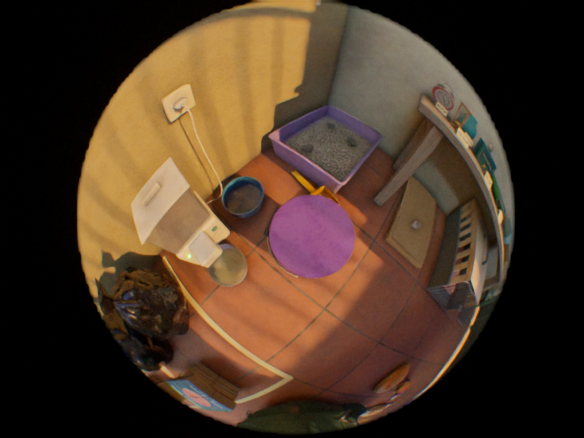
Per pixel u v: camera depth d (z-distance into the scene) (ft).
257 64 0.953
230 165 1.881
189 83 0.647
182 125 0.931
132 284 0.658
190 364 0.957
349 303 1.551
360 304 1.547
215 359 1.115
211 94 0.923
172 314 0.941
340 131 2.388
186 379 0.489
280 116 1.916
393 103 1.622
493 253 0.876
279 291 1.570
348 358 1.252
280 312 1.482
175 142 0.990
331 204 1.298
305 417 0.344
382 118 2.003
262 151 2.219
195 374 0.686
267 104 1.562
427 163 1.907
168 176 0.844
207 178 1.683
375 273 1.692
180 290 1.293
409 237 1.765
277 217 1.226
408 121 1.670
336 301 1.558
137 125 0.499
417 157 1.127
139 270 0.977
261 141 2.032
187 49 0.292
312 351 1.304
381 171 2.281
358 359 1.235
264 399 0.857
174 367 0.795
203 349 1.149
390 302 1.549
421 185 2.145
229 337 1.294
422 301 1.526
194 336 1.208
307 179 2.094
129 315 0.421
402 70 0.979
